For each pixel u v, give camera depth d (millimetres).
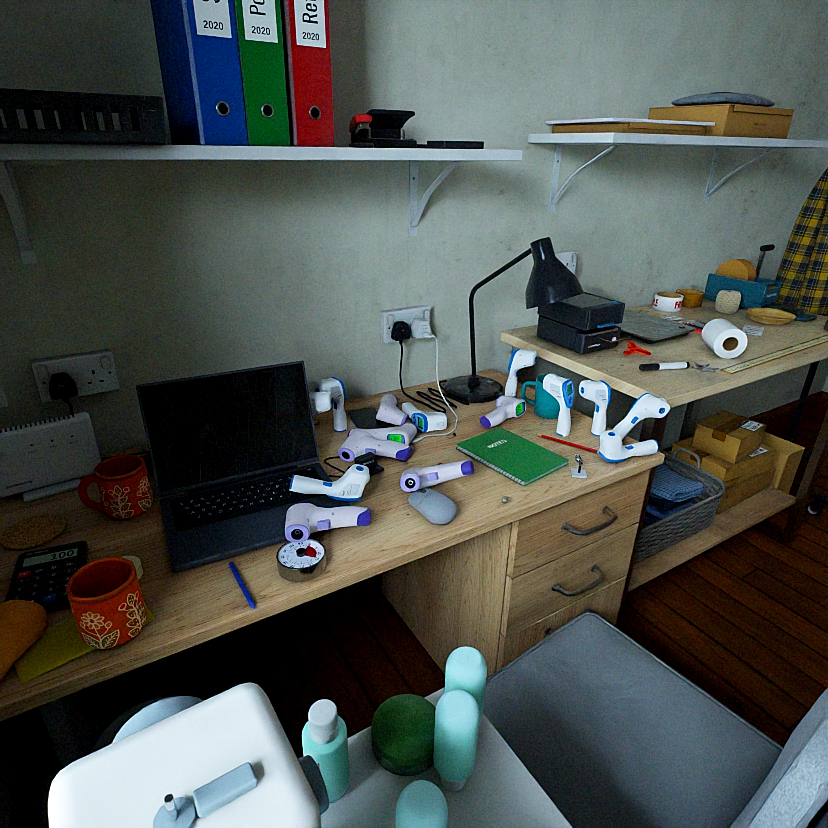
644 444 1272
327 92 1002
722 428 2025
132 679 1533
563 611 1362
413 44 1305
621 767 918
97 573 799
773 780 522
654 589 1948
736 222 2203
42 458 1099
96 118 1003
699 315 1946
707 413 2641
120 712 1500
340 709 1516
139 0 1022
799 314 1929
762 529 2242
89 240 1120
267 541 970
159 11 985
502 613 1264
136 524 1031
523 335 1709
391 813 580
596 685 1063
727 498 1990
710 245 2172
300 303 1398
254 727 353
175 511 1043
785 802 496
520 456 1254
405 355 1622
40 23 966
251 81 935
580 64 1560
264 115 962
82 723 1289
